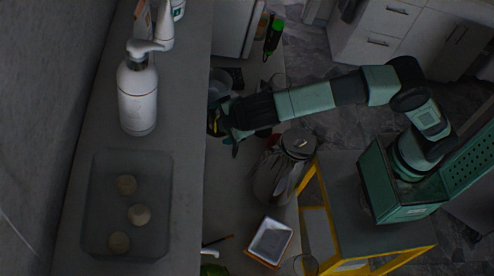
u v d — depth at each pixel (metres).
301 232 1.778
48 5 0.373
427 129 0.968
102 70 0.663
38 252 0.417
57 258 0.481
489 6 2.242
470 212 2.114
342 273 1.747
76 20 0.489
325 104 0.783
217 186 1.104
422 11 2.353
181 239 0.532
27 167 0.373
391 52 2.677
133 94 0.518
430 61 2.737
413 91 0.764
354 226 1.311
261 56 1.424
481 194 1.980
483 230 2.145
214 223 1.042
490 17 2.342
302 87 0.787
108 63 0.674
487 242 2.261
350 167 1.443
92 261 0.490
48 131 0.433
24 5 0.312
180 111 0.648
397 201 1.136
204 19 0.786
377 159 1.240
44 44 0.382
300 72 2.719
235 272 0.980
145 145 0.601
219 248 1.007
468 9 2.305
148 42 0.484
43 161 0.425
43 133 0.416
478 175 1.030
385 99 0.798
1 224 0.313
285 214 1.098
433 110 0.876
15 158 0.339
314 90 0.783
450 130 1.008
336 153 1.465
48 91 0.417
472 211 2.100
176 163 0.595
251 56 1.413
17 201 0.346
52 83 0.428
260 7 1.186
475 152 1.047
